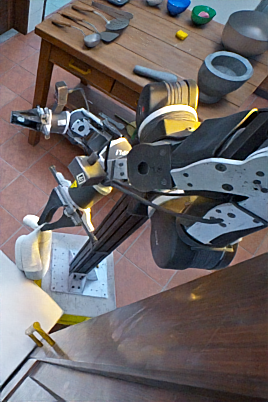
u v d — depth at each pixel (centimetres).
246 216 27.3
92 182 38.8
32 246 57.6
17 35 264.4
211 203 30.4
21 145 203.9
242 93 111.4
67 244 117.9
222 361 8.8
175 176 30.0
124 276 160.4
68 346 32.3
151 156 32.3
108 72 120.3
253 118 26.6
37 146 203.6
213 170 25.8
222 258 38.1
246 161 22.8
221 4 194.3
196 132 29.3
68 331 41.2
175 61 120.4
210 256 38.3
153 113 50.4
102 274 111.1
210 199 30.8
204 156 26.1
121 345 17.7
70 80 236.0
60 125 69.0
